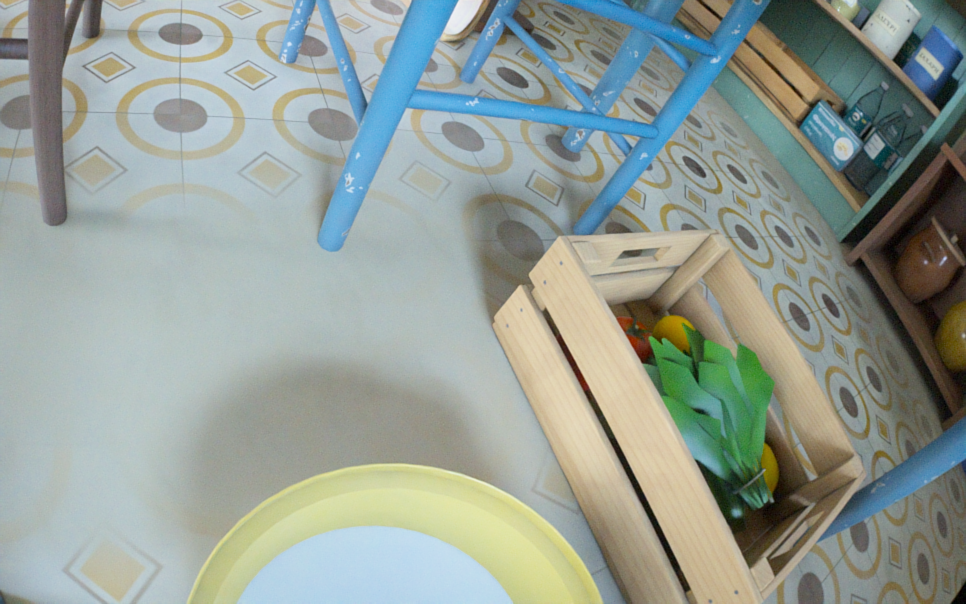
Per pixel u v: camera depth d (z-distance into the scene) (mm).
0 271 407
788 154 1461
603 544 449
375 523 371
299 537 338
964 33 1072
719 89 1677
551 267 510
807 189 1406
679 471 380
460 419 507
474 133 854
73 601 267
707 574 342
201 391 428
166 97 649
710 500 355
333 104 768
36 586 260
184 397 417
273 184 620
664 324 632
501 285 650
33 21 315
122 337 427
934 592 523
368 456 447
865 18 1357
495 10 868
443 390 522
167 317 459
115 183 530
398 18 1046
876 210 1239
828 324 941
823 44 1587
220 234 544
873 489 445
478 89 961
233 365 456
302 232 589
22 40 333
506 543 363
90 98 595
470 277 640
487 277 650
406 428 480
